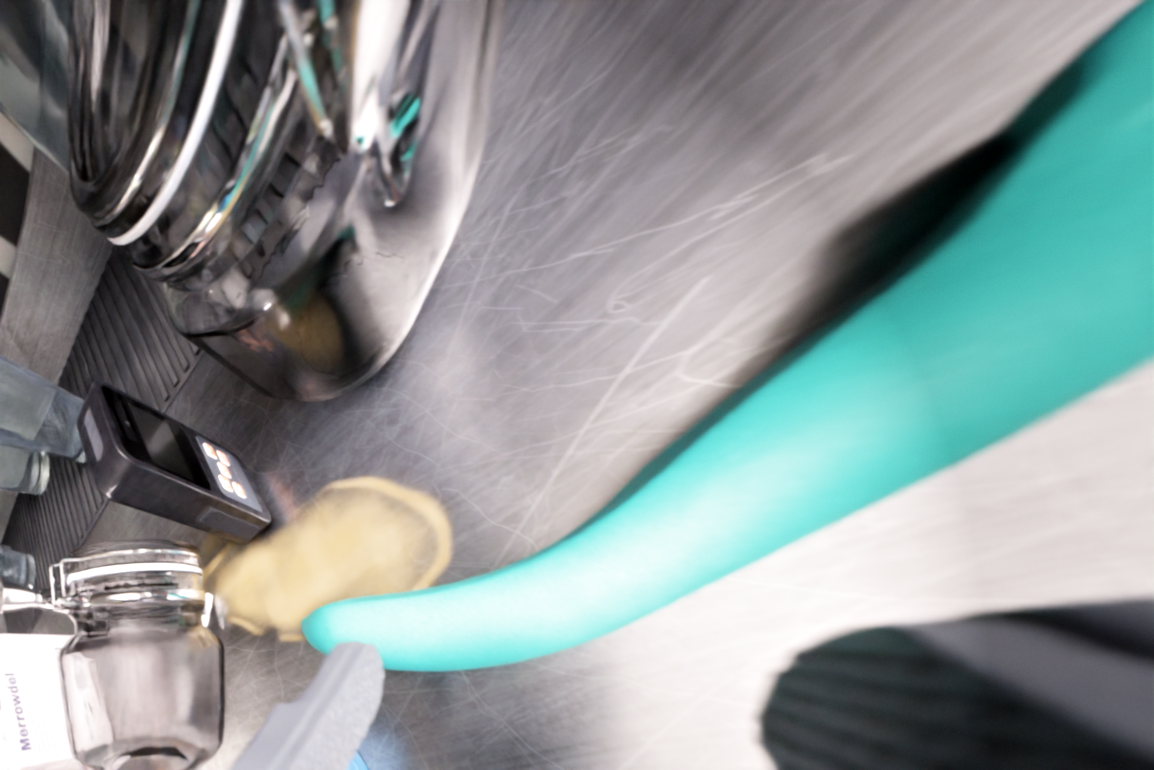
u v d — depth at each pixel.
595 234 0.097
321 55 0.064
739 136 0.085
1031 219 0.062
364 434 0.163
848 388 0.063
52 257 0.307
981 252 0.063
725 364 0.084
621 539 0.080
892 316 0.064
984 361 0.059
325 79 0.066
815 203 0.079
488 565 0.131
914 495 0.073
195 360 0.242
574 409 0.103
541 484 0.113
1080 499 0.068
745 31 0.086
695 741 0.090
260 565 0.223
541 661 0.121
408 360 0.141
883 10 0.079
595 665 0.108
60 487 0.447
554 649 0.102
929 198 0.074
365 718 0.097
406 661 0.138
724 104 0.086
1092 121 0.064
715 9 0.089
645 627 0.097
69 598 0.182
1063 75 0.067
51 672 0.400
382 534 0.164
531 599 0.098
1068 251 0.059
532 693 0.124
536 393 0.110
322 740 0.080
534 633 0.101
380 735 0.175
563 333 0.102
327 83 0.066
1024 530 0.069
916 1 0.077
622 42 0.096
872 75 0.078
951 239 0.066
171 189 0.082
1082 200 0.061
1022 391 0.059
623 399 0.095
